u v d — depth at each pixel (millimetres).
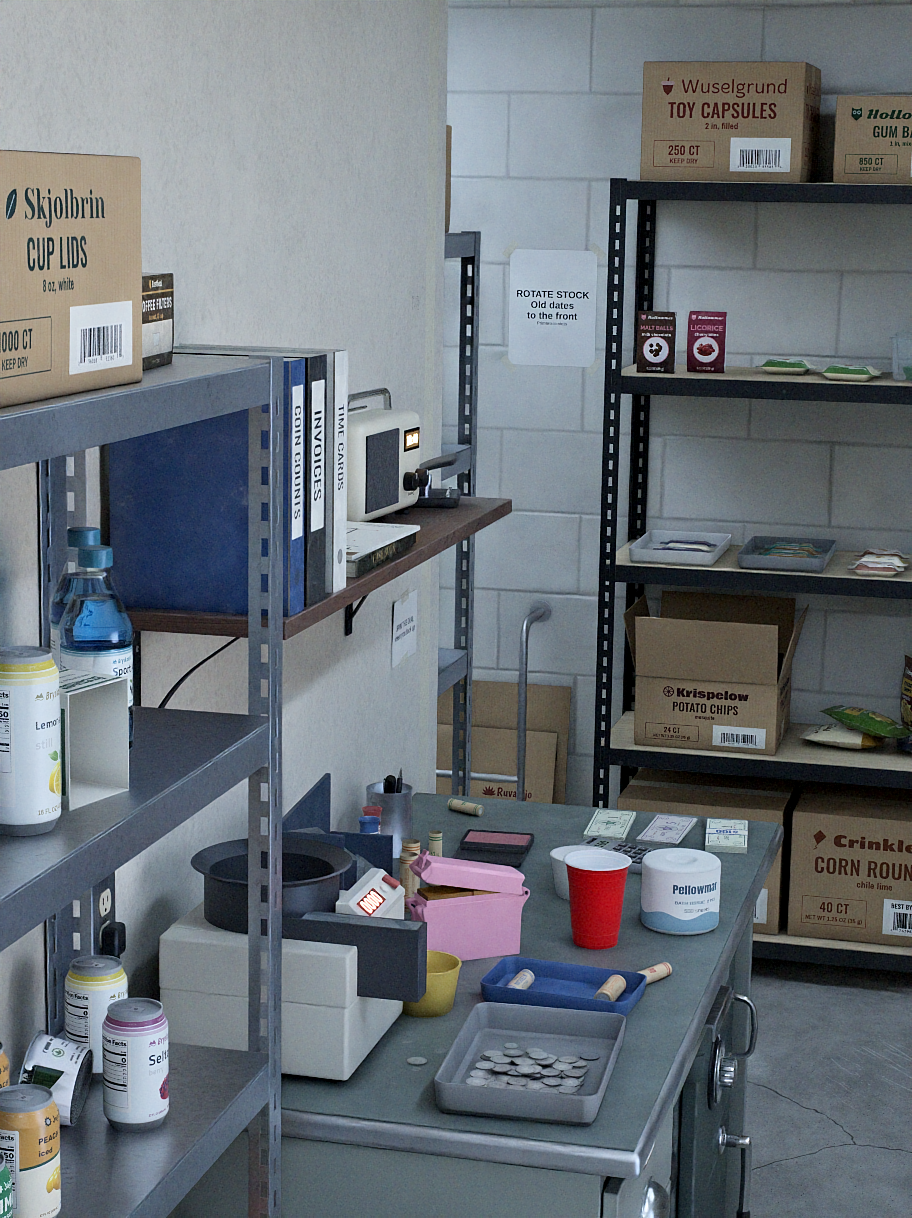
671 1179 3155
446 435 5648
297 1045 2646
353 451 3126
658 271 5446
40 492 2404
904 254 5295
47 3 2358
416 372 3837
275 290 3110
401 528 3028
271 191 3070
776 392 5025
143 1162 2200
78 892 1923
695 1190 3484
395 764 3859
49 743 1947
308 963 2625
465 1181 2542
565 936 3199
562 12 5400
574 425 5562
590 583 5619
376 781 3751
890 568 5053
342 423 2678
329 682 3463
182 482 2536
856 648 5480
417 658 3957
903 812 5239
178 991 2674
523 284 5533
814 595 5484
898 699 5475
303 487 2551
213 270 2875
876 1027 4987
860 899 5226
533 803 3896
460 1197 2547
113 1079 2259
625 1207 2555
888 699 5481
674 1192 3471
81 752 2128
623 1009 2861
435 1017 2875
